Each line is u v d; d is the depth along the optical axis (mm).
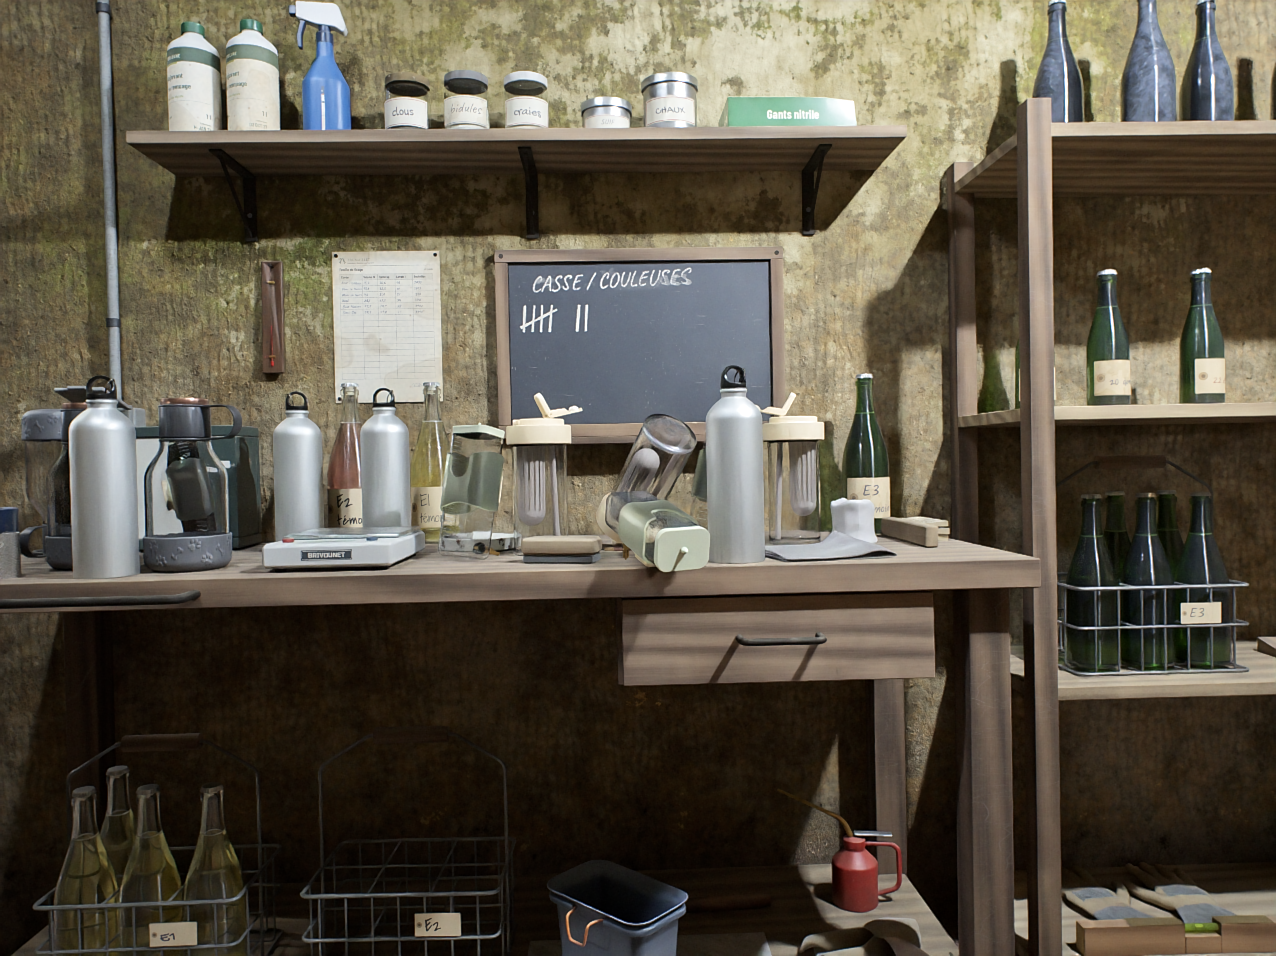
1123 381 1613
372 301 1818
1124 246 1867
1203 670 1586
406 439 1564
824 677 1267
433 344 1823
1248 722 1887
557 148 1681
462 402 1831
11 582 1228
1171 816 1885
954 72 1847
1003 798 1296
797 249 1847
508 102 1698
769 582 1251
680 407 1831
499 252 1806
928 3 1843
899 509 1858
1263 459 1880
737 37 1836
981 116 1851
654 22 1828
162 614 1816
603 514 1485
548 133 1637
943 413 1859
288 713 1823
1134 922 1556
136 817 1820
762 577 1250
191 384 1813
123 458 1266
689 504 1847
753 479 1278
